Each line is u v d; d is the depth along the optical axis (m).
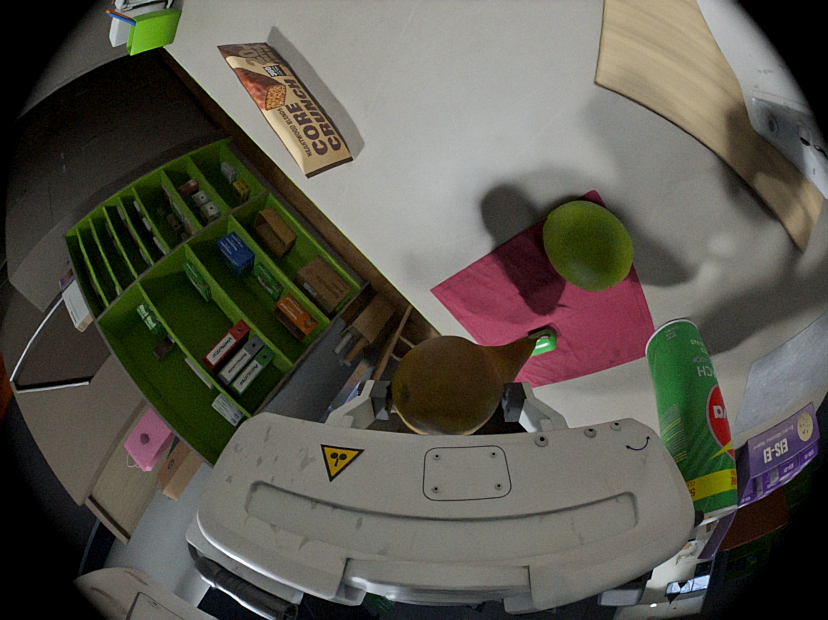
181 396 1.044
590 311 0.204
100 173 0.608
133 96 0.729
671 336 0.154
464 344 0.135
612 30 0.058
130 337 0.904
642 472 0.059
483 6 0.087
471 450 0.088
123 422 0.795
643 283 0.163
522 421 0.127
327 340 2.107
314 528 0.060
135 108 0.771
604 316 0.199
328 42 0.135
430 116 0.161
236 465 0.076
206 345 1.260
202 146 1.212
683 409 0.109
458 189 0.193
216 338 1.318
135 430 0.633
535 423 0.117
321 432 0.099
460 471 0.080
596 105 0.106
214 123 1.366
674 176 0.103
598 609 1.225
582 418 0.303
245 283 1.564
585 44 0.080
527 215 0.181
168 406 0.933
